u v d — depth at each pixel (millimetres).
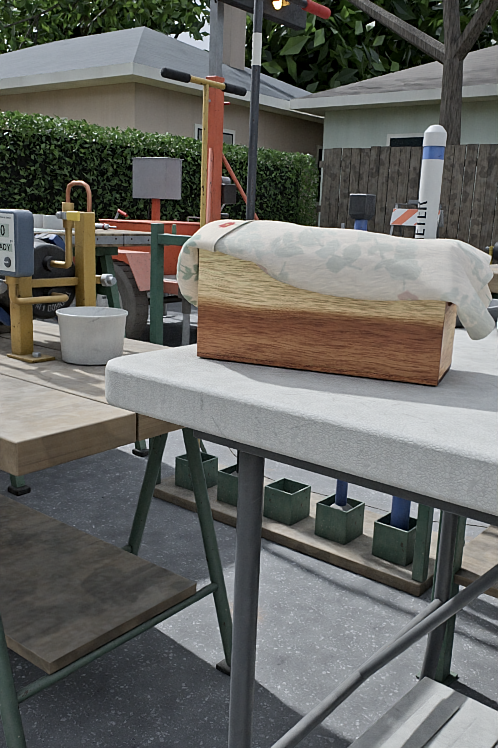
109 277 1490
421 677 1239
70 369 1285
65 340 1318
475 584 854
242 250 652
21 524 1630
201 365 687
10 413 1002
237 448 670
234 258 685
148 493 1551
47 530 1605
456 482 477
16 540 1552
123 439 1022
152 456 1517
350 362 661
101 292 2772
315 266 630
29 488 2329
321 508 2004
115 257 5085
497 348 847
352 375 671
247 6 4651
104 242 2346
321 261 628
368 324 648
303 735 866
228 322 699
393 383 645
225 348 706
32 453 904
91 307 1409
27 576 1405
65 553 1503
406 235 9446
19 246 1236
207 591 1433
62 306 1451
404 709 1051
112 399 680
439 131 1677
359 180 9748
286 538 2019
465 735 999
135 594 1355
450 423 525
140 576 1421
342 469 533
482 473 465
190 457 1448
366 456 517
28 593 1344
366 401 578
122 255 5038
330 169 9996
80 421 978
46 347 1481
